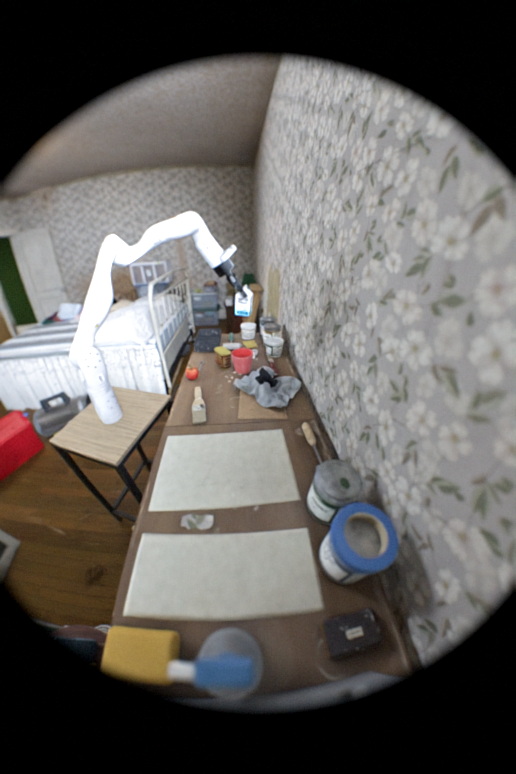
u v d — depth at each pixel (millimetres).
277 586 369
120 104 1197
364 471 520
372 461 486
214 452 653
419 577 303
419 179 273
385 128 309
